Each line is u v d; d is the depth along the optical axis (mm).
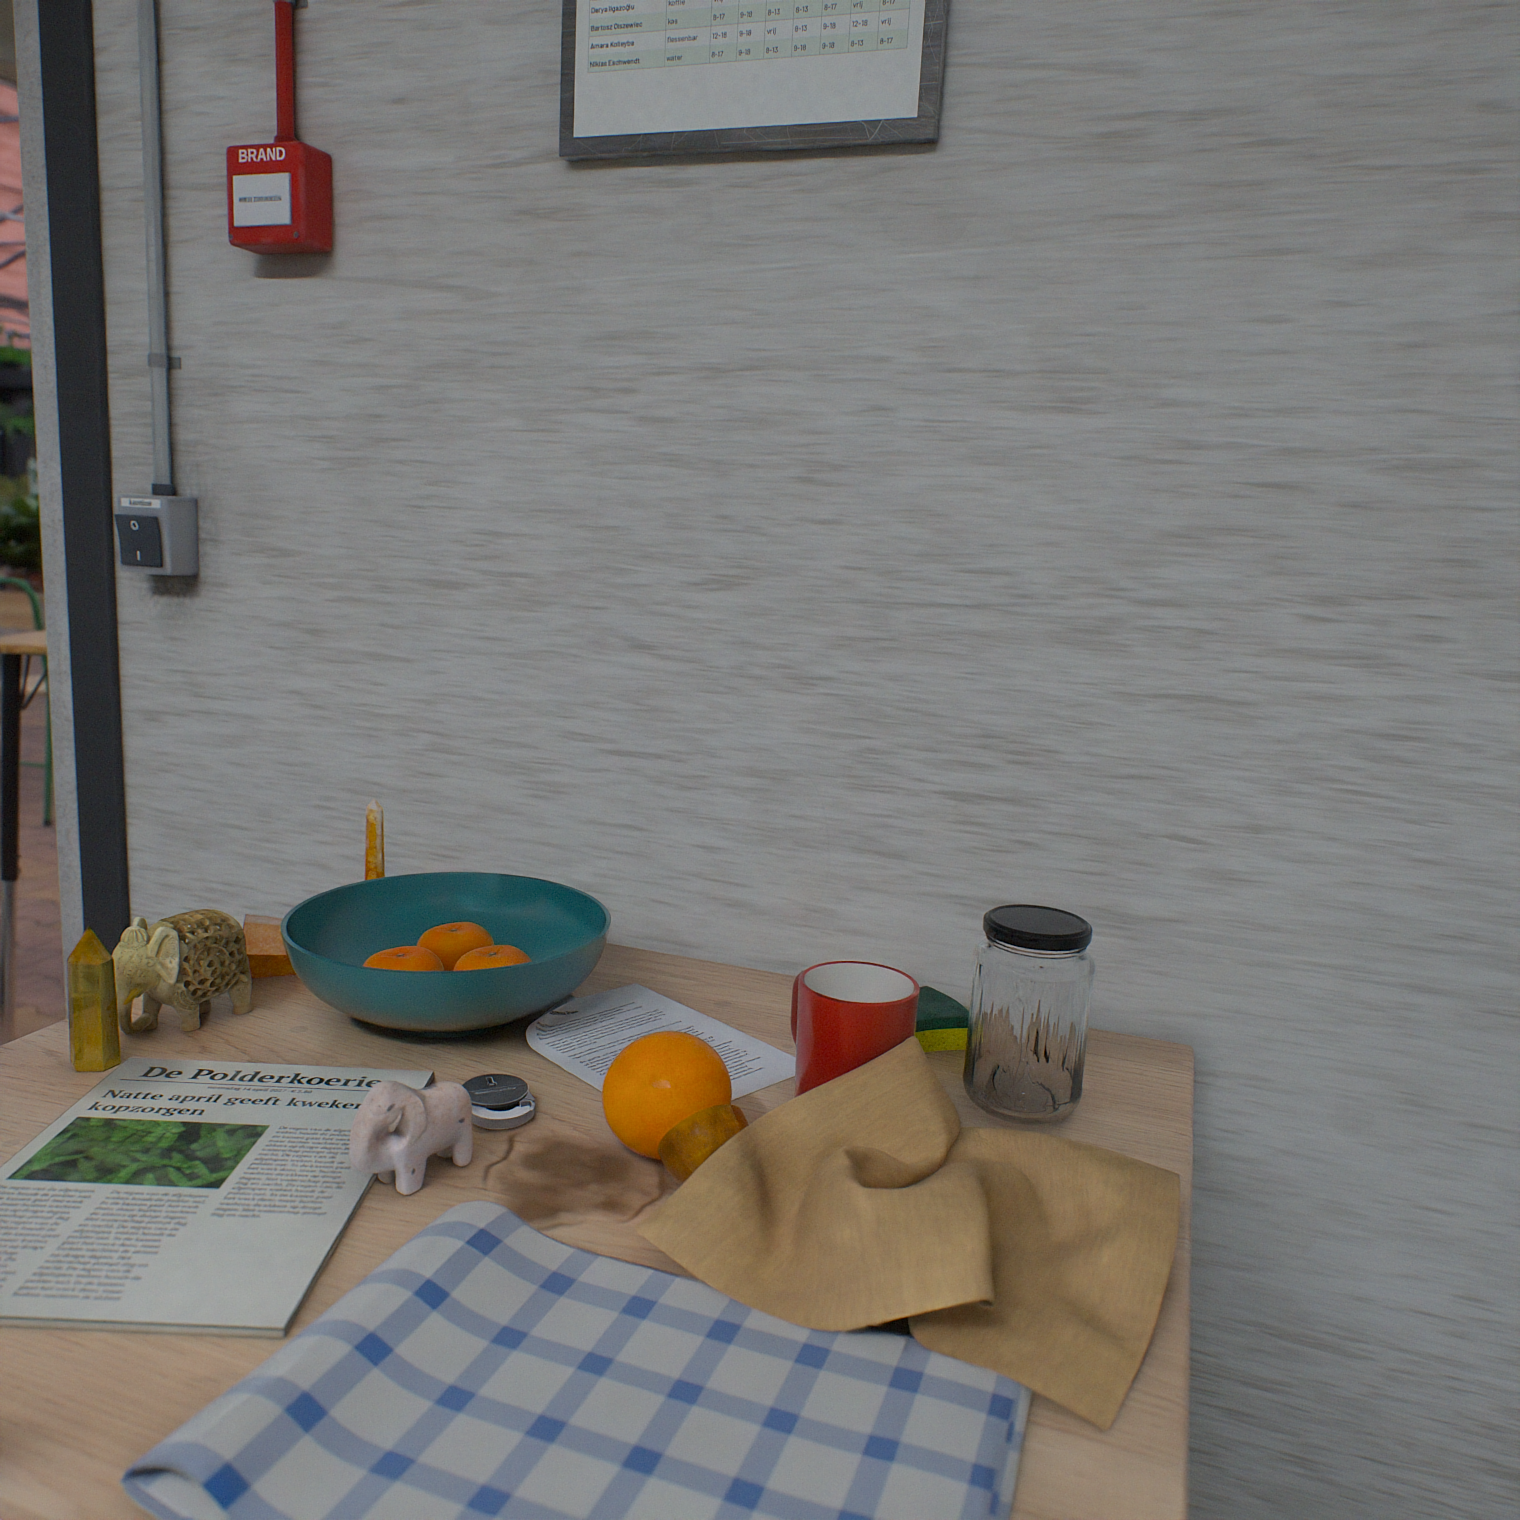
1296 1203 995
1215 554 941
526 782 1177
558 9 1049
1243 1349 1028
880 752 1054
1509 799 899
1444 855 920
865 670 1048
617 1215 697
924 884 1059
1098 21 911
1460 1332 968
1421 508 890
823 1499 492
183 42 1178
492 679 1172
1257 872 966
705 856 1126
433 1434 515
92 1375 548
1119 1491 512
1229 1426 1043
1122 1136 823
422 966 928
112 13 1200
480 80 1082
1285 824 954
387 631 1204
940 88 947
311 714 1250
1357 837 938
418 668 1198
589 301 1080
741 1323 599
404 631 1197
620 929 1168
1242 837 966
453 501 1157
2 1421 518
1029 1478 517
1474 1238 954
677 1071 731
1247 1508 1049
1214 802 969
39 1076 826
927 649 1027
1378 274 876
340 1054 883
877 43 950
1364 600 911
